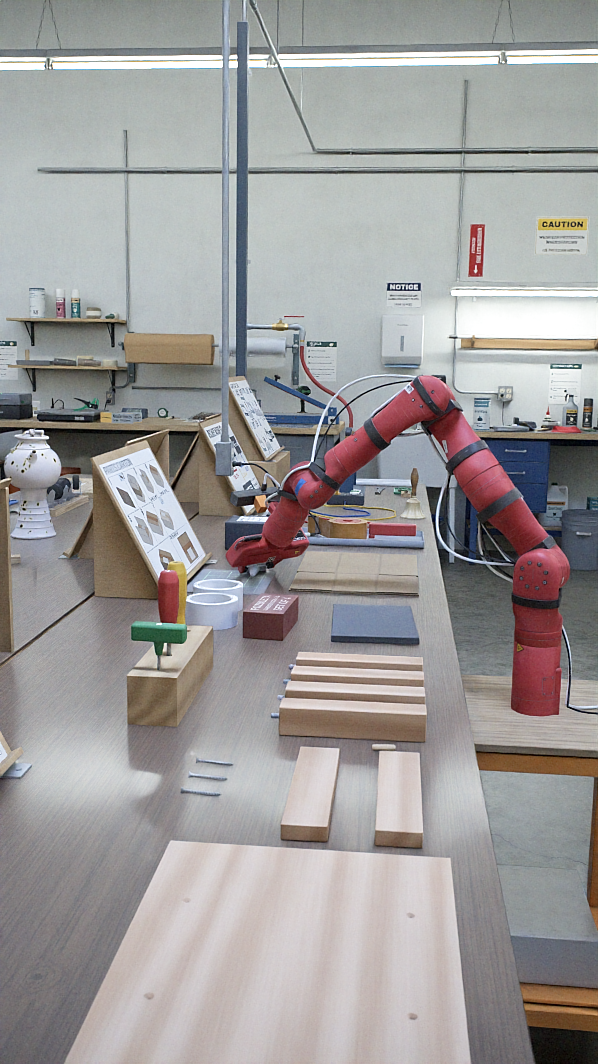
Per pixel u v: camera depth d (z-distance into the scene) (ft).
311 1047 2.392
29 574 7.739
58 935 2.962
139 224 23.839
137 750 4.342
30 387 24.751
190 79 23.186
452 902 3.034
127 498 7.119
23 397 22.804
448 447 6.930
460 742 4.489
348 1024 2.476
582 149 22.364
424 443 22.069
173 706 4.611
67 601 6.918
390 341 23.285
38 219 24.057
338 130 23.047
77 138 23.656
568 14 22.176
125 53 18.087
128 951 2.762
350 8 22.597
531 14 22.249
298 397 22.744
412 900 3.042
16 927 3.000
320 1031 2.449
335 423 22.621
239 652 5.793
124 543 6.984
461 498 24.148
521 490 22.045
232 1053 2.368
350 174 23.178
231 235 23.669
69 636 6.067
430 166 22.976
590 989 6.603
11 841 3.523
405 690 4.768
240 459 11.581
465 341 23.498
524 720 6.591
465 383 23.694
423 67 22.647
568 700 6.770
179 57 18.078
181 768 4.161
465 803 3.876
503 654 15.733
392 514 10.966
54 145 23.735
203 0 22.878
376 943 2.817
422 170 23.008
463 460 6.777
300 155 23.219
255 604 6.231
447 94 22.689
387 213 23.238
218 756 4.290
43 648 5.814
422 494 12.608
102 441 24.794
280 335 23.938
